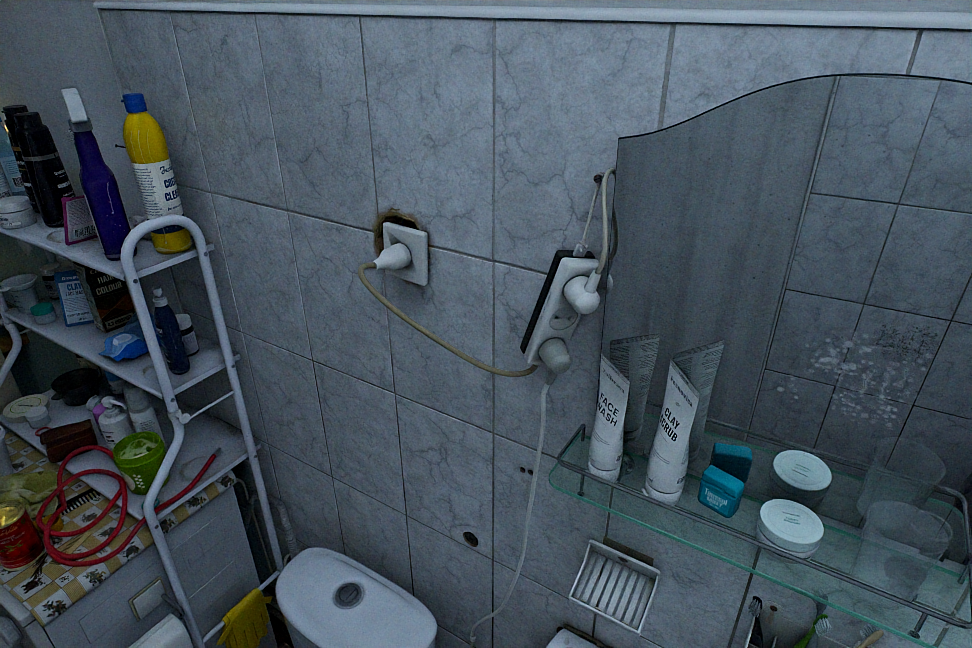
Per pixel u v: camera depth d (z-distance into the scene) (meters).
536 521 1.027
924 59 0.510
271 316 1.200
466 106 0.766
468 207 0.830
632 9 0.619
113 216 1.077
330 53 0.847
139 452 1.327
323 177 0.958
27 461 1.457
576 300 0.709
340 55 0.839
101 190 1.051
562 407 0.889
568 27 0.658
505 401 0.947
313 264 1.062
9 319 1.505
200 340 1.362
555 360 0.766
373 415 1.153
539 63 0.692
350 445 1.241
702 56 0.599
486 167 0.788
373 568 1.408
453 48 0.742
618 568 0.945
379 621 1.167
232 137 1.037
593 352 0.818
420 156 0.838
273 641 1.729
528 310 0.848
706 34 0.589
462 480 1.089
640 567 0.911
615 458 0.771
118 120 1.221
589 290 0.705
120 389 1.600
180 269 1.314
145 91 1.116
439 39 0.748
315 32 0.846
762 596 0.836
